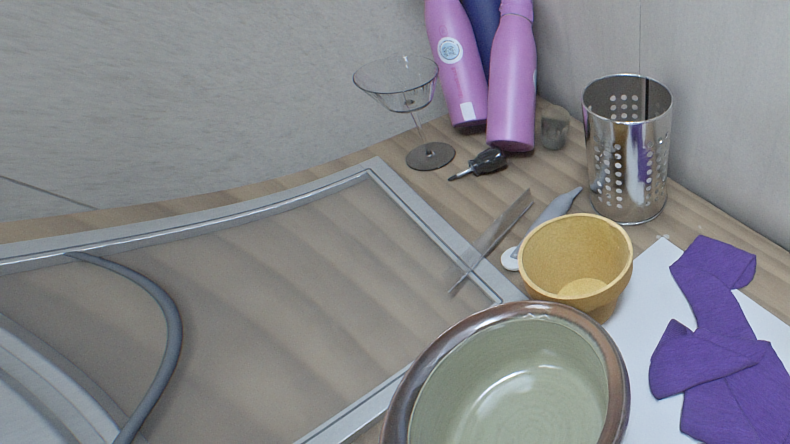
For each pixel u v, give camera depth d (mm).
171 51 621
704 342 494
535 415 444
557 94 855
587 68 749
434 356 386
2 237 579
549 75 838
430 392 386
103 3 594
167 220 584
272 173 722
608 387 381
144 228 575
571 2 688
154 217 601
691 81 609
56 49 599
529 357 472
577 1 678
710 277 582
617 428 350
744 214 679
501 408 446
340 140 762
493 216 642
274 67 664
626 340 519
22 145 624
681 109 650
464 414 437
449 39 702
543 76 854
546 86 866
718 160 654
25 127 618
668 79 636
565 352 462
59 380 469
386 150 725
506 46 694
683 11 557
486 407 445
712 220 671
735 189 663
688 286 568
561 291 555
